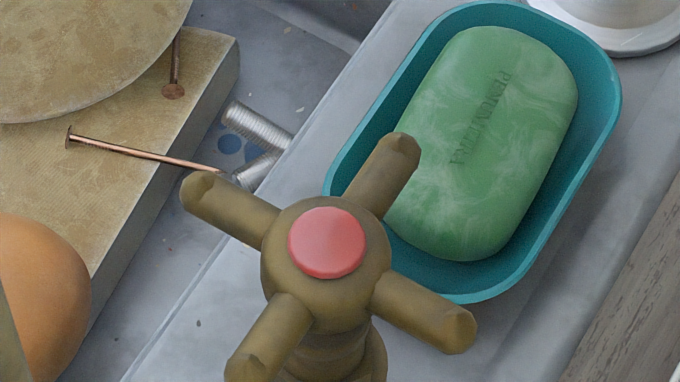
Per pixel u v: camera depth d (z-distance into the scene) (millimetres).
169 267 712
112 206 692
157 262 713
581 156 496
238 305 490
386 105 501
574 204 508
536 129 486
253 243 387
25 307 613
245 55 762
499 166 479
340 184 490
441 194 473
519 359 482
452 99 487
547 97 491
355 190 390
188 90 720
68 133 699
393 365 482
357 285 377
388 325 488
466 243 473
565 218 506
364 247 377
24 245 619
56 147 705
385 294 378
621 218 505
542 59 496
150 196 705
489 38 497
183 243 717
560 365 484
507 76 491
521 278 496
